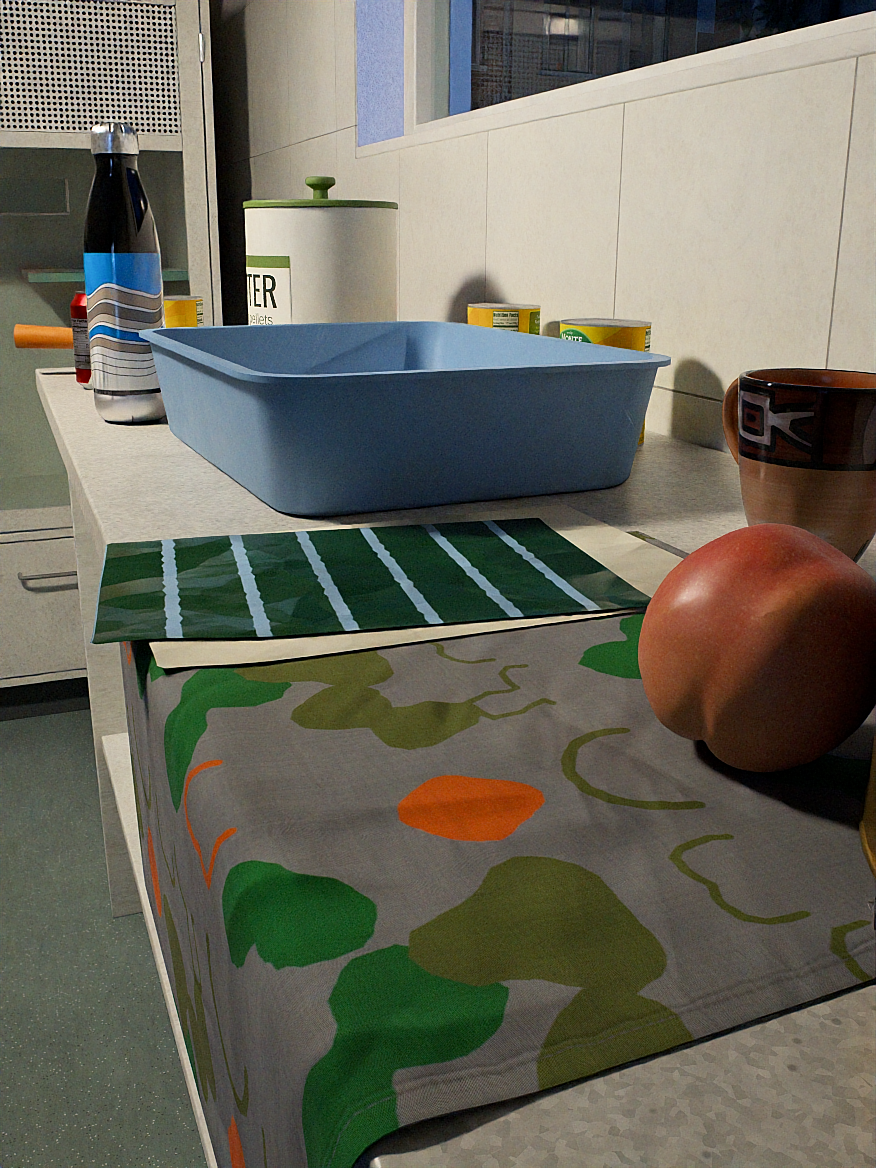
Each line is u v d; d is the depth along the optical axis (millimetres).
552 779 345
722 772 350
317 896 278
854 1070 224
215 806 328
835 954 259
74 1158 1245
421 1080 217
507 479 713
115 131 936
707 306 901
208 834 324
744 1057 227
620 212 1007
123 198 948
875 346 732
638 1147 204
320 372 1023
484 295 1302
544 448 715
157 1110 1320
